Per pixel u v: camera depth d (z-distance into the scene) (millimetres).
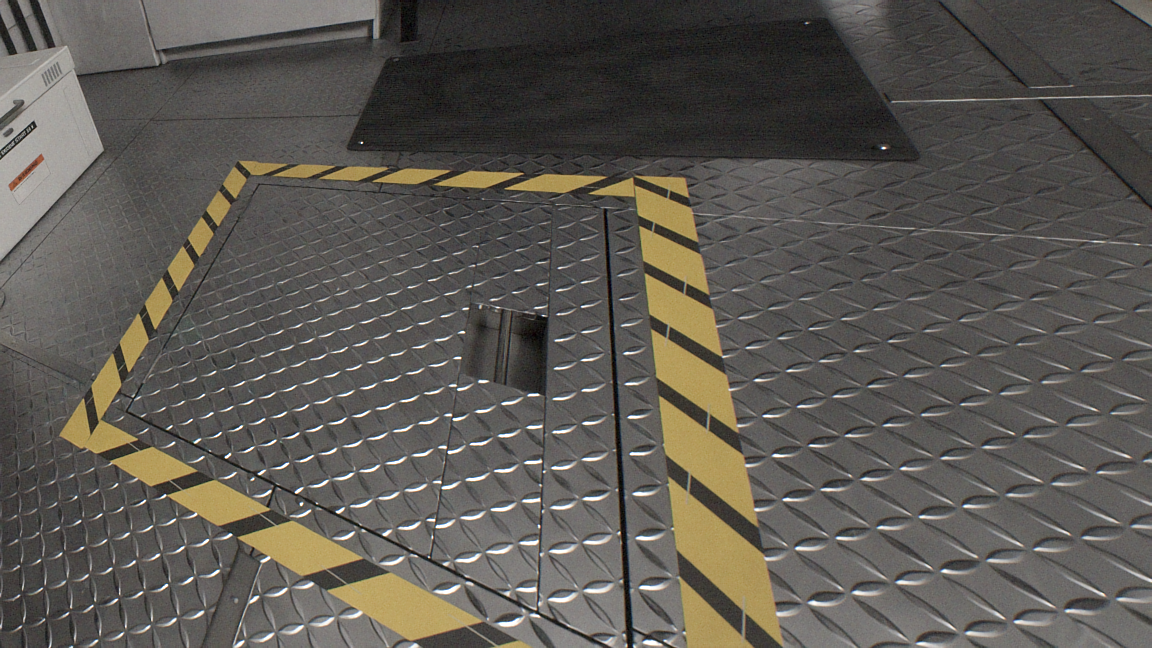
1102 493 381
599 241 691
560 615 436
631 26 1028
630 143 795
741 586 410
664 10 1029
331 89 1287
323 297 791
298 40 1573
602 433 524
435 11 1407
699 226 655
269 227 967
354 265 818
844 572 397
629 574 440
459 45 1220
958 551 385
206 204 1102
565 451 524
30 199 1293
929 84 688
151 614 549
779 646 381
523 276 693
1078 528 373
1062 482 391
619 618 422
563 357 594
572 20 1123
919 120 655
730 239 627
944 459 423
